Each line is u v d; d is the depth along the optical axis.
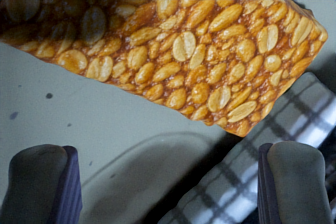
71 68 0.239
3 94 0.251
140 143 0.304
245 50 0.279
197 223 0.322
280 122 0.324
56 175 0.194
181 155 0.322
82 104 0.274
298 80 0.330
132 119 0.293
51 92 0.262
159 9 0.243
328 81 0.352
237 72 0.283
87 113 0.278
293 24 0.286
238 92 0.290
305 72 0.338
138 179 0.316
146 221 0.337
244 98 0.295
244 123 0.305
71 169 0.199
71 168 0.199
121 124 0.291
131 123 0.294
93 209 0.311
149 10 0.242
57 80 0.261
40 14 0.219
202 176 0.339
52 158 0.197
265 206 0.190
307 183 0.193
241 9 0.265
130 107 0.289
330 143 0.334
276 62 0.293
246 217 0.326
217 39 0.267
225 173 0.327
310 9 0.314
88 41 0.236
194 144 0.324
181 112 0.281
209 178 0.330
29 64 0.250
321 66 0.342
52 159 0.197
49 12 0.221
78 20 0.229
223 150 0.337
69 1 0.223
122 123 0.291
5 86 0.250
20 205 0.186
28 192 0.189
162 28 0.250
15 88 0.253
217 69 0.276
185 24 0.254
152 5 0.241
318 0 0.314
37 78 0.255
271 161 0.199
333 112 0.318
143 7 0.240
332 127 0.323
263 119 0.329
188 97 0.277
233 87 0.287
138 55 0.251
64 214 0.187
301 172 0.195
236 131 0.306
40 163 0.196
